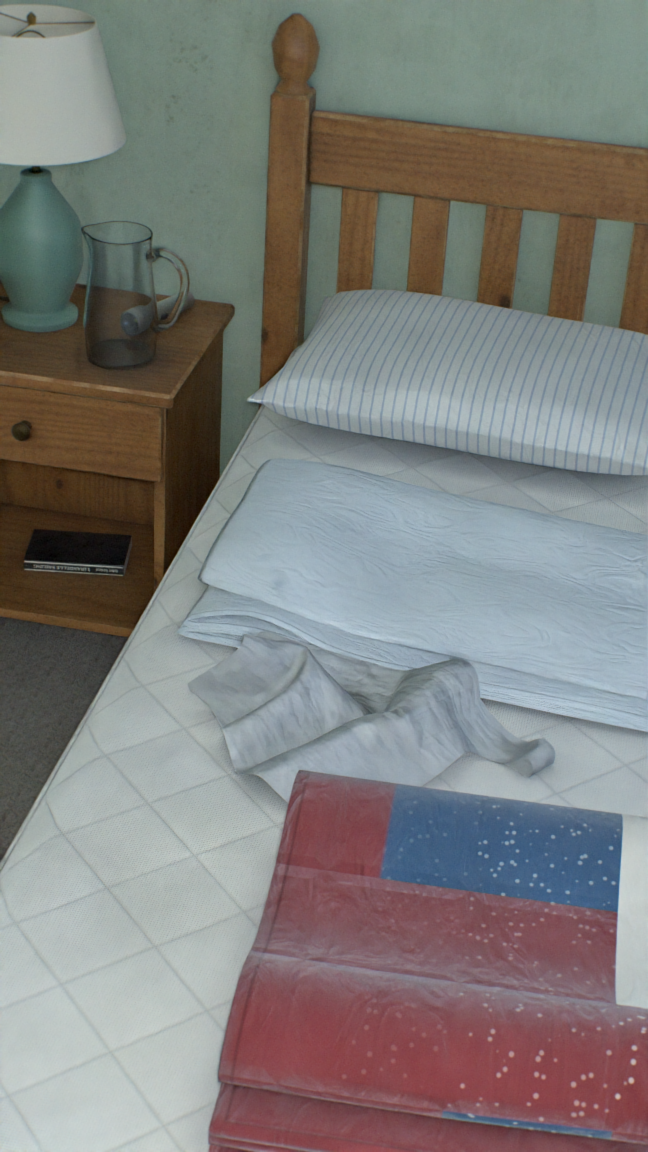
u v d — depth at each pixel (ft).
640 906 5.658
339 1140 5.020
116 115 9.412
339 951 5.425
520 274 10.085
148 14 9.798
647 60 9.373
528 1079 4.963
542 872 5.747
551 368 8.764
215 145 10.084
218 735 6.850
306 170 9.830
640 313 9.887
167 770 6.654
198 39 9.808
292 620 7.326
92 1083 5.353
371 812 5.897
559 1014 5.121
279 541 7.546
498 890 5.693
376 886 5.690
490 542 7.824
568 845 5.816
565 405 8.557
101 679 10.661
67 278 9.775
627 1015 5.148
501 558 7.761
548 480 8.758
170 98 10.004
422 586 7.547
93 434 9.534
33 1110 5.258
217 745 6.795
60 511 11.290
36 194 9.590
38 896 6.043
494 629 7.321
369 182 9.823
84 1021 5.561
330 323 9.282
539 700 7.071
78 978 5.717
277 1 9.619
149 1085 5.353
